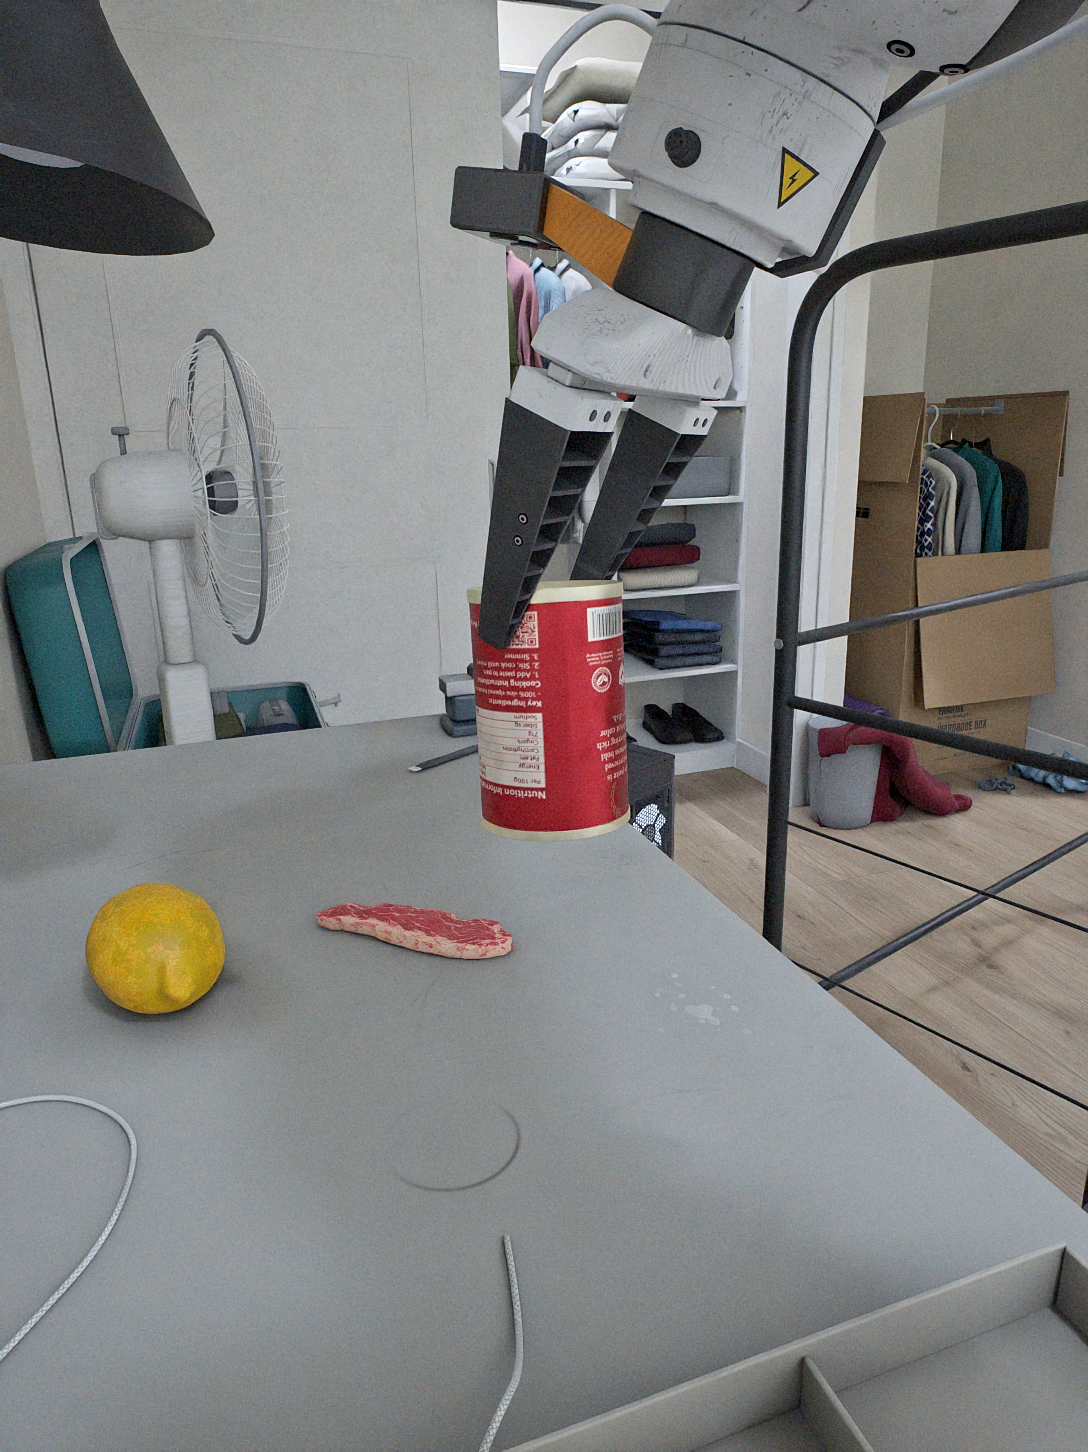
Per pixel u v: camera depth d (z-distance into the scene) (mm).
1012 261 3054
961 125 3182
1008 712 3103
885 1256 394
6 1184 445
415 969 617
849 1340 330
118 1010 580
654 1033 545
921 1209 417
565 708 423
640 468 451
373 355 2141
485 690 436
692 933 653
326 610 2251
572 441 381
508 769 434
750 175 330
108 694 2002
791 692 1309
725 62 319
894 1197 424
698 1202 424
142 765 1028
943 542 2890
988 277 3151
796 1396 328
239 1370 352
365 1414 335
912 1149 452
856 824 2665
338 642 2280
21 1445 328
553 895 712
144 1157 460
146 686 2159
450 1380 347
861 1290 379
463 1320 370
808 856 2509
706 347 395
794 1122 472
